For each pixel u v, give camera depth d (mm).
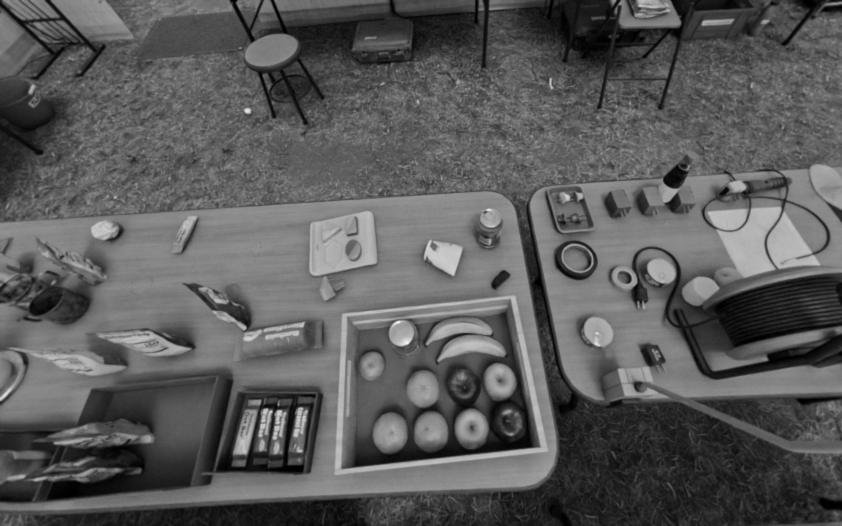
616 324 938
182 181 2250
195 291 887
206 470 795
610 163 2134
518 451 703
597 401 848
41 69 2942
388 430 770
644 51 2672
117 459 781
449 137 2318
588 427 1437
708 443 1389
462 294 1005
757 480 1325
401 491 778
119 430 781
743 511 1272
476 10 2878
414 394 810
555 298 984
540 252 1059
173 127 2522
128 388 888
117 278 1093
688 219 1089
